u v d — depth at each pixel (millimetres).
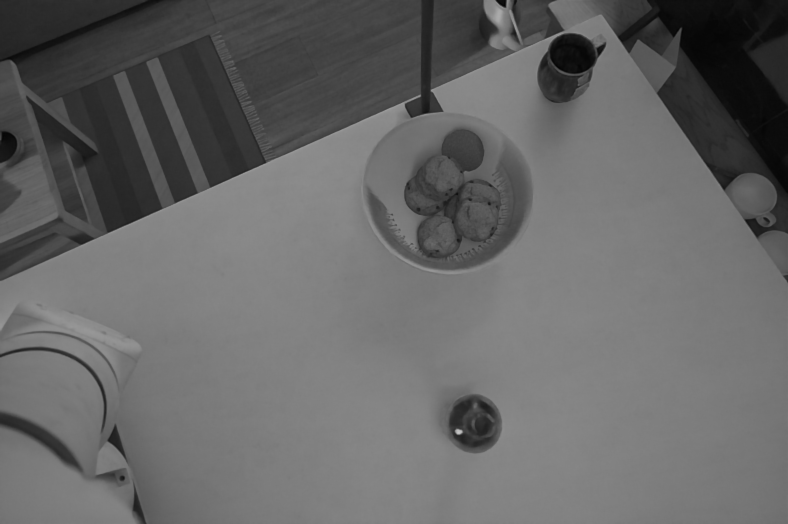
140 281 982
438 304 954
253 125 1968
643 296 947
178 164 1928
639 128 1035
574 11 1447
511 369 920
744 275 952
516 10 1884
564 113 1048
